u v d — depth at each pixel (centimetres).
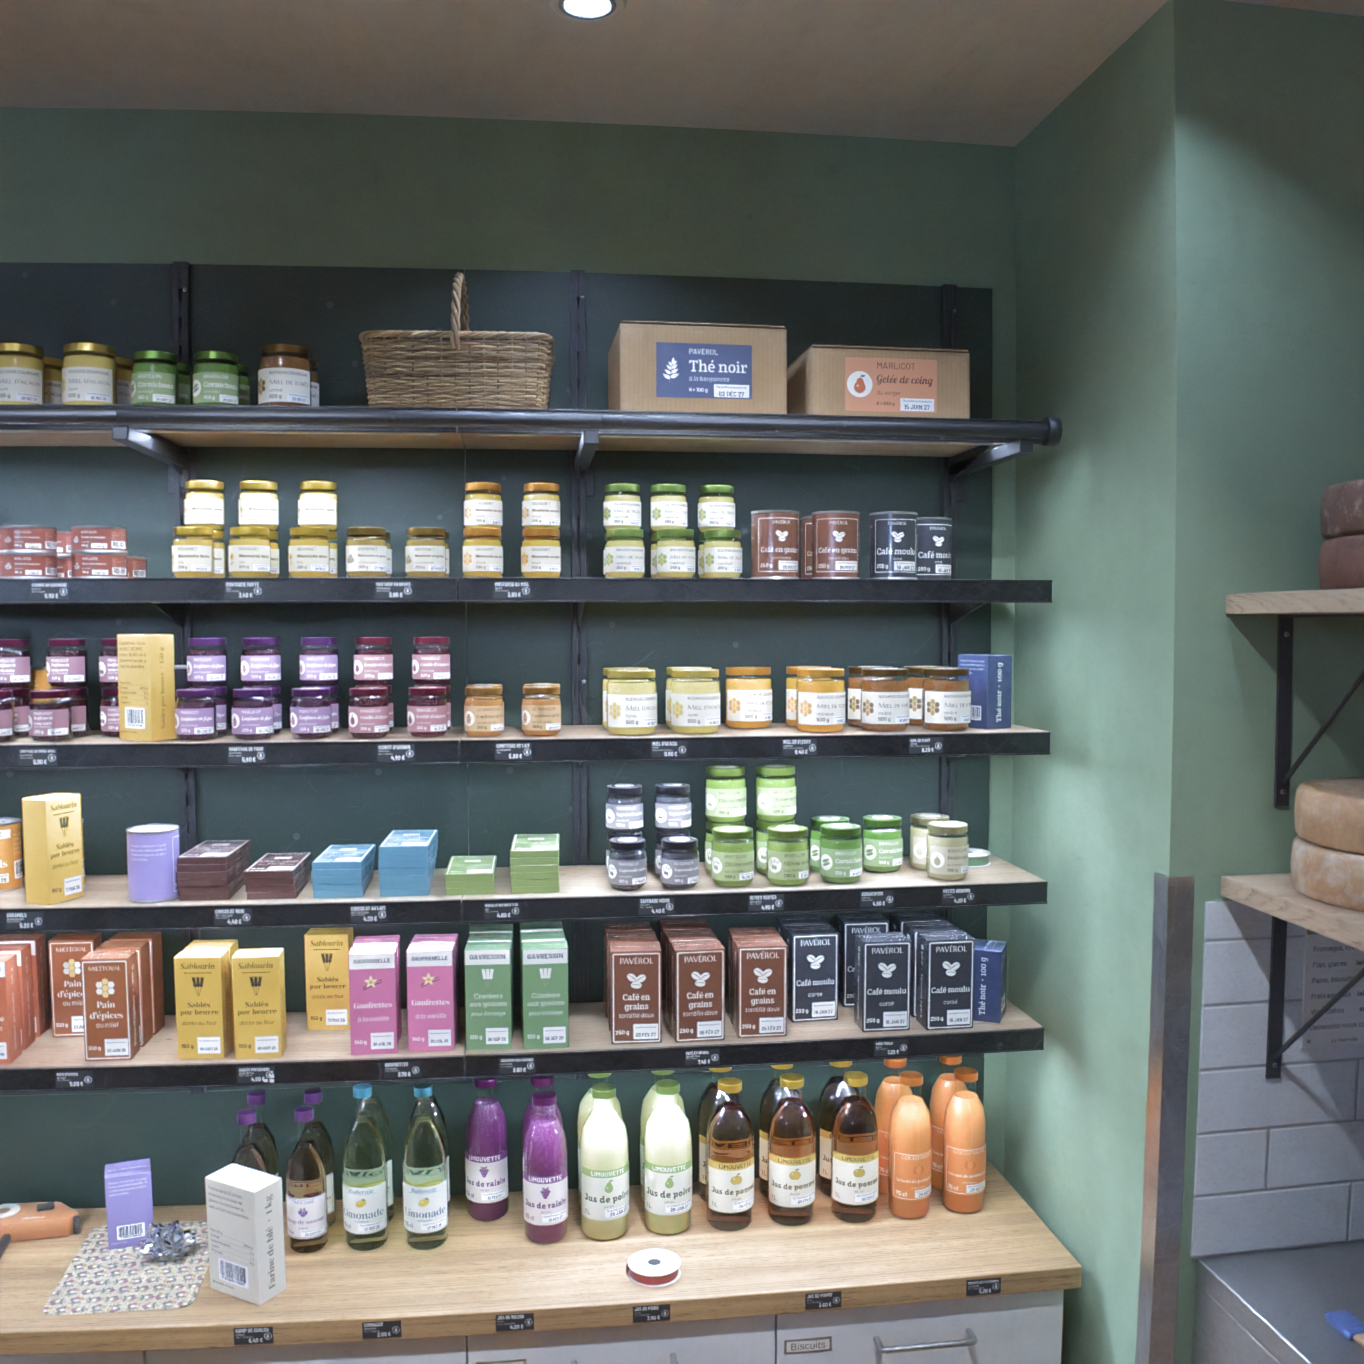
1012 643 237.8
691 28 186.4
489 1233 213.7
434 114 218.2
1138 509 188.5
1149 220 183.0
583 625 224.9
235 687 218.9
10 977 193.2
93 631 215.3
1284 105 176.7
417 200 219.5
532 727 201.3
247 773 219.9
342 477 219.5
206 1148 222.2
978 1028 212.3
